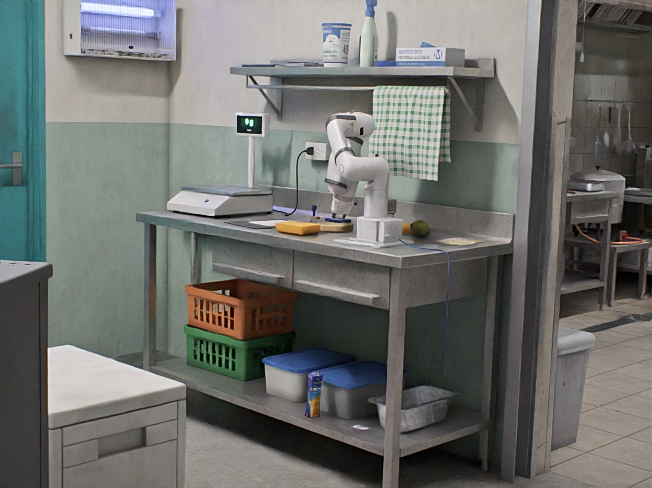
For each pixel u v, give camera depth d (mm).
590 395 4847
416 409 3567
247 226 3882
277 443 4028
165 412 2245
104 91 4822
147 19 4936
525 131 3534
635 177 8053
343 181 3690
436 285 3511
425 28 3918
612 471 3834
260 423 4270
